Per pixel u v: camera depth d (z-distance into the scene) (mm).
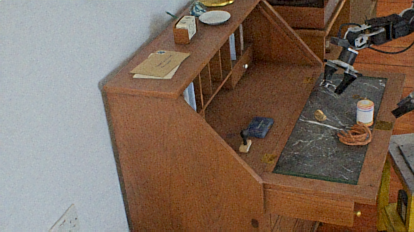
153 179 1872
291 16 2601
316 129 1962
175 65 1802
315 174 1757
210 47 1903
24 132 1485
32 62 1485
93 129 1776
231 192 1783
